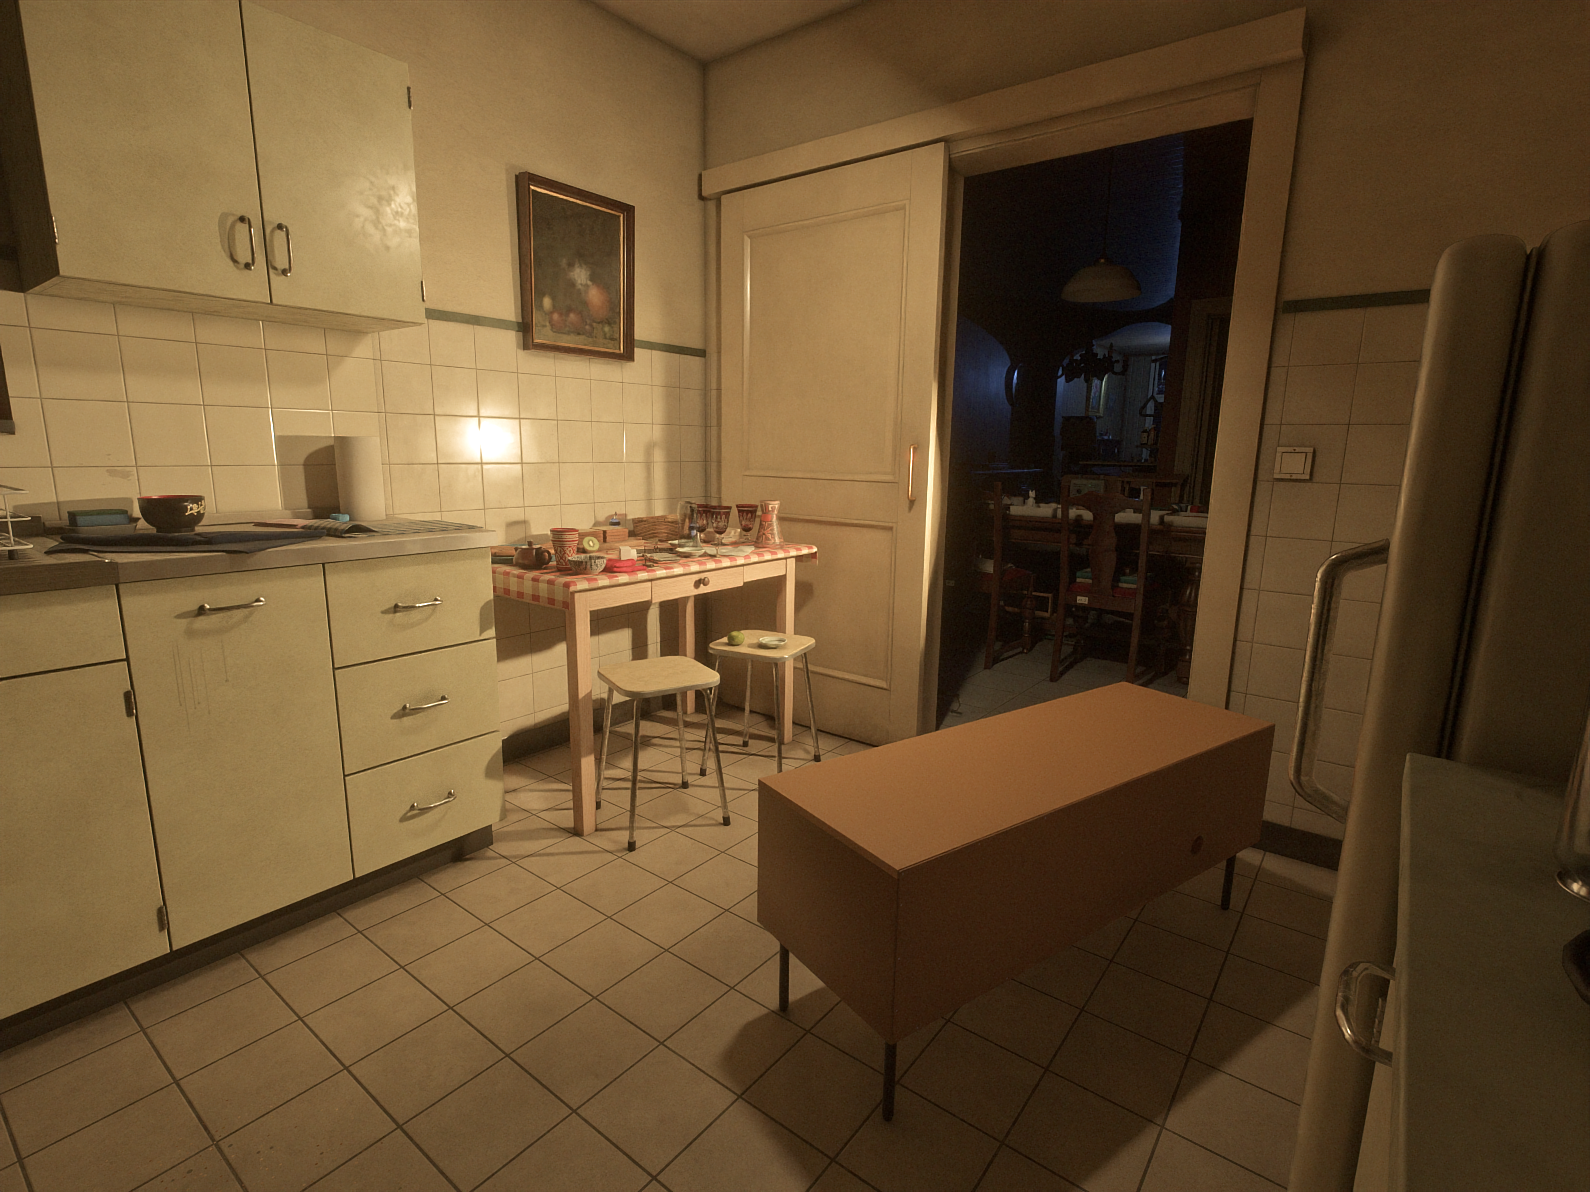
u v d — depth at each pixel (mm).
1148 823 1598
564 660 2950
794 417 3011
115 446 1847
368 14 2156
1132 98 2193
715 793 2577
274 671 1661
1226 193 4896
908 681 2857
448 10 2321
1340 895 741
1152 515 3801
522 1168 1237
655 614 3286
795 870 1432
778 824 1465
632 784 2193
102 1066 1423
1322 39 1935
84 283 1574
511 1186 1207
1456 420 637
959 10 2467
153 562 1457
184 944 1595
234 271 1719
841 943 1333
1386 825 704
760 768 2782
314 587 1702
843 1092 1392
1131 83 2137
